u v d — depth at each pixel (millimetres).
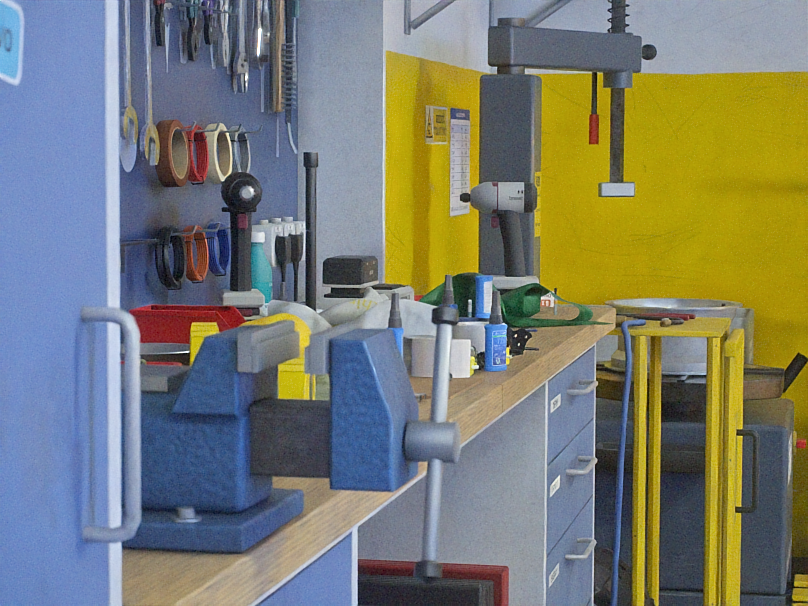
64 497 1273
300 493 1714
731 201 6265
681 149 6286
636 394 4187
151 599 1397
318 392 2433
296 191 4025
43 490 1239
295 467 1599
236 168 3525
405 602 3065
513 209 3862
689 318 4429
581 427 3795
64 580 1276
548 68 5217
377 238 4009
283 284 3015
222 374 1575
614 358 5062
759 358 6281
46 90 1232
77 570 1297
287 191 3960
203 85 3431
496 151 5088
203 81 3431
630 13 6290
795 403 6267
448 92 5710
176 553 1556
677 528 4843
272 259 3709
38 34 1218
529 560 3357
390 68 4981
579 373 3751
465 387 2617
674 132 6287
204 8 3371
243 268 3188
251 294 3154
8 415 1185
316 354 1554
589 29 6319
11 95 1181
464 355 2729
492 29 5099
